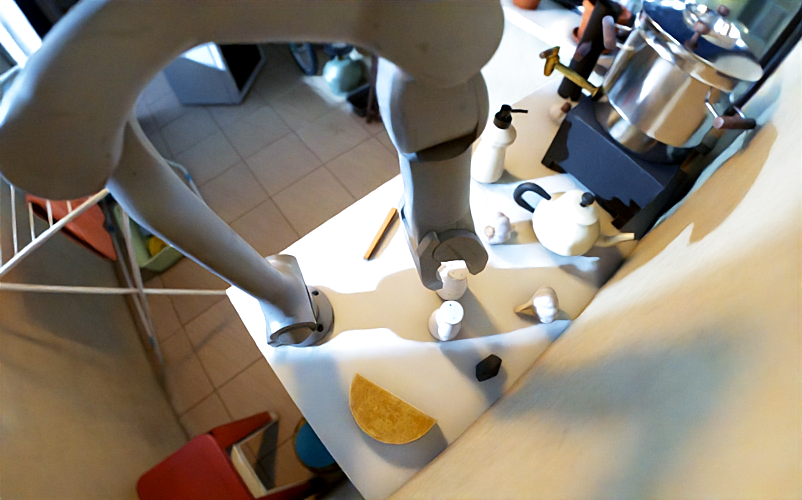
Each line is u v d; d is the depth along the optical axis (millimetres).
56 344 793
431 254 345
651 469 116
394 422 457
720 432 98
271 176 1734
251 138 1861
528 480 198
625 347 261
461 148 268
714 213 317
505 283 585
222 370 1288
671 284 281
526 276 591
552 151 664
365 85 1957
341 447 465
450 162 265
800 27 435
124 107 136
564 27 832
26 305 749
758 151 310
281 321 415
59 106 111
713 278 209
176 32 126
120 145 153
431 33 163
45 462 517
